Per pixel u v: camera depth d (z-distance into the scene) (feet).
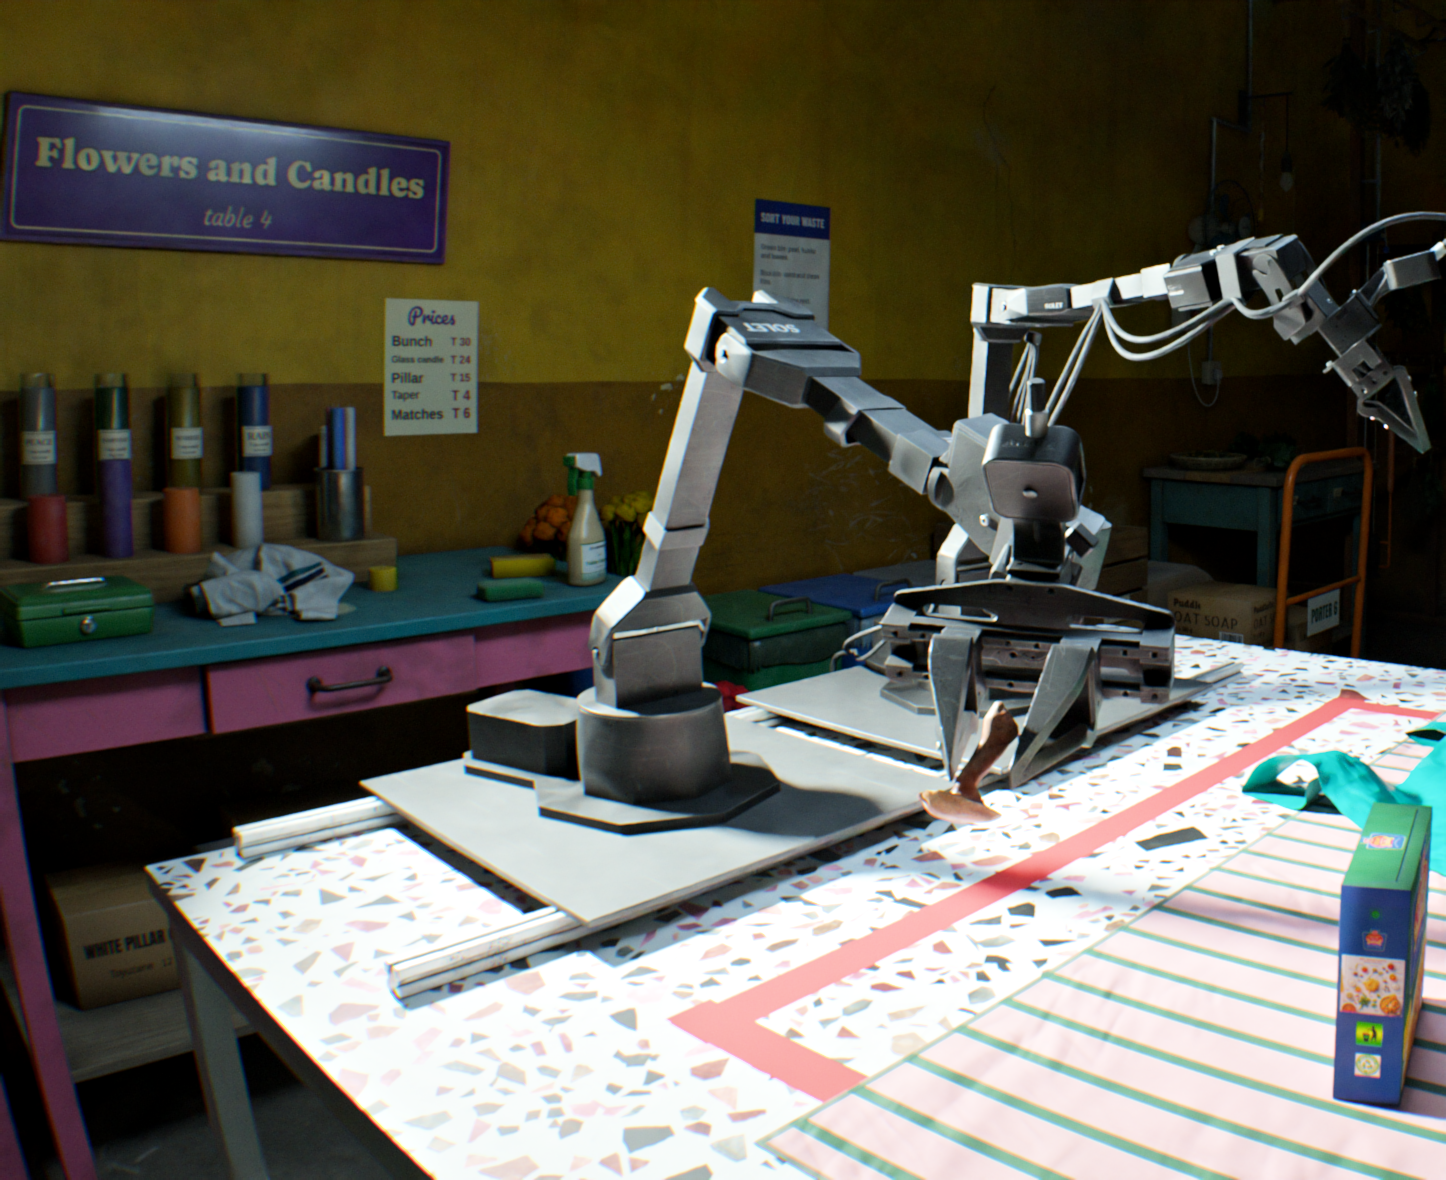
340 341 6.659
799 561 9.897
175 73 5.694
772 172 9.607
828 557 10.167
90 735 4.065
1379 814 2.371
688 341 2.861
